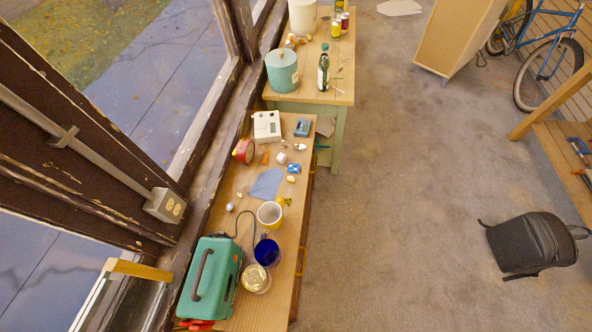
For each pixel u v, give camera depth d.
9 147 0.345
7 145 0.343
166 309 0.669
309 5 1.461
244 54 1.291
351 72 1.375
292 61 1.171
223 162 0.950
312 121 1.167
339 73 1.374
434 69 2.464
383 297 1.451
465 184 1.861
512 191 1.812
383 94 2.488
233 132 1.040
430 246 1.609
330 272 1.542
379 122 2.267
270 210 0.867
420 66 2.733
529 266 1.312
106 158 0.498
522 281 1.469
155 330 0.642
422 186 1.866
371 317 1.396
